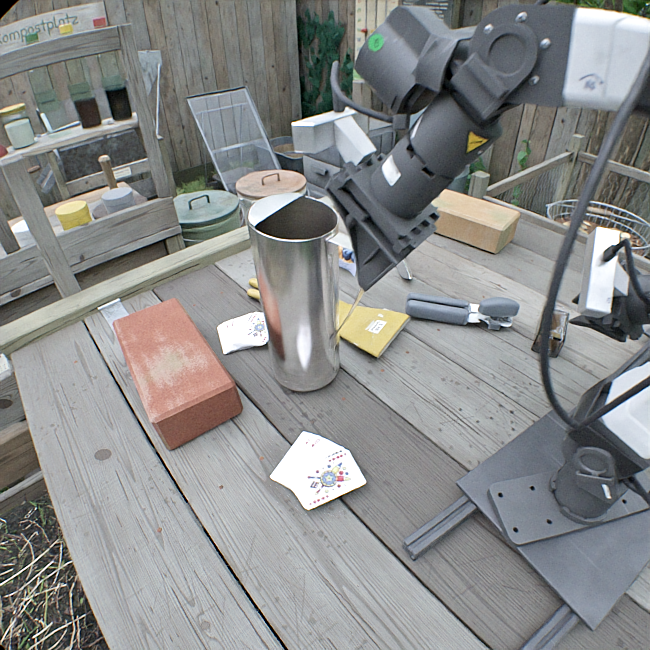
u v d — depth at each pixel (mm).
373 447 508
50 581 606
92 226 1061
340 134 348
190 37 3110
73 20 2459
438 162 298
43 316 688
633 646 317
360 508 447
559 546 381
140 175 3441
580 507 378
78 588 617
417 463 490
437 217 386
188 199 1563
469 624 355
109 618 355
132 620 355
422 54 262
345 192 354
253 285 772
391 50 274
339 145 355
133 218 1132
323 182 1997
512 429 523
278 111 4047
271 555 409
